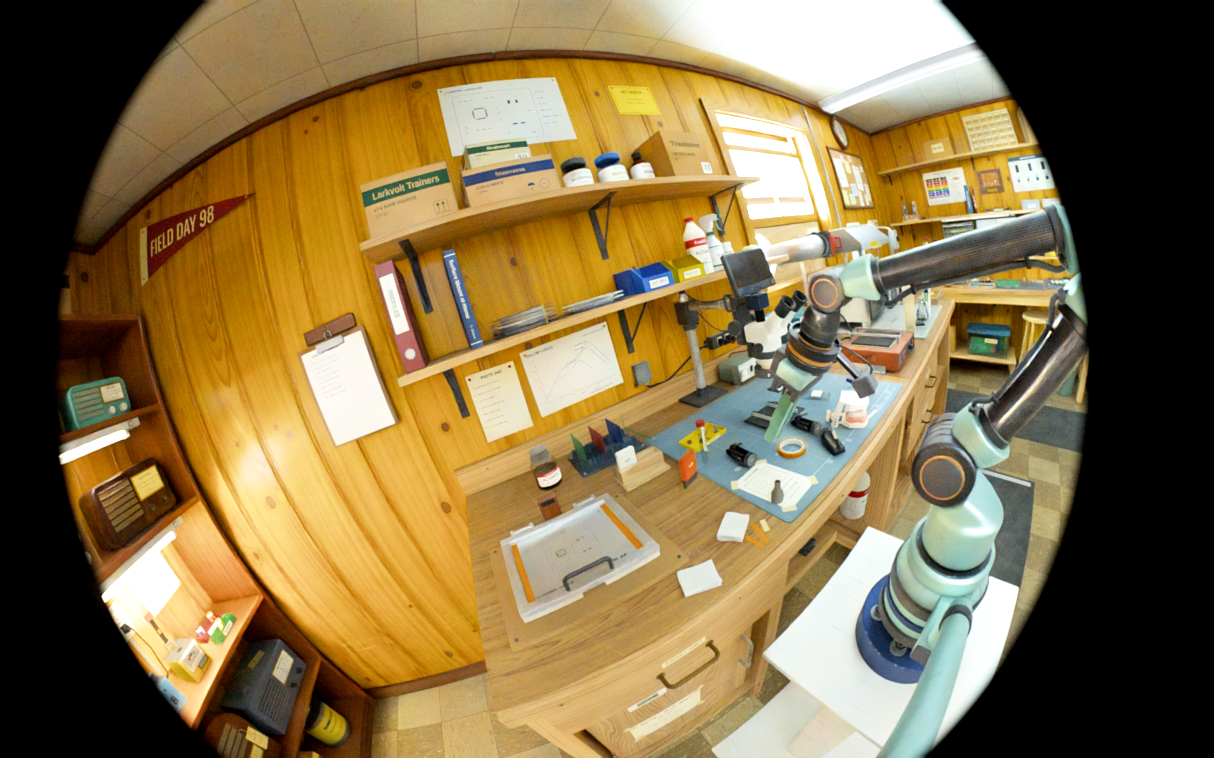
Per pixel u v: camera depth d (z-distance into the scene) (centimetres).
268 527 70.9
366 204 59.6
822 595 34.4
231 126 46.9
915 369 67.1
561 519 62.9
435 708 84.2
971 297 123.3
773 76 108.1
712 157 111.4
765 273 73.5
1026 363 8.9
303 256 69.6
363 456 82.1
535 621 42.6
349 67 56.4
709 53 92.3
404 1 42.4
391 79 68.4
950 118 95.4
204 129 39.5
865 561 35.0
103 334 30.4
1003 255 9.1
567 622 41.2
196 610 46.6
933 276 15.9
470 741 69.5
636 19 70.7
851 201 156.0
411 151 75.9
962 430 15.1
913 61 59.5
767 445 69.4
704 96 107.4
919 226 171.8
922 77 64.7
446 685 96.4
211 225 54.7
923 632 12.7
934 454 17.4
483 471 93.0
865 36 58.2
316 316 73.5
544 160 72.3
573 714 32.3
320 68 50.5
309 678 61.8
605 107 93.7
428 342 85.7
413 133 75.2
